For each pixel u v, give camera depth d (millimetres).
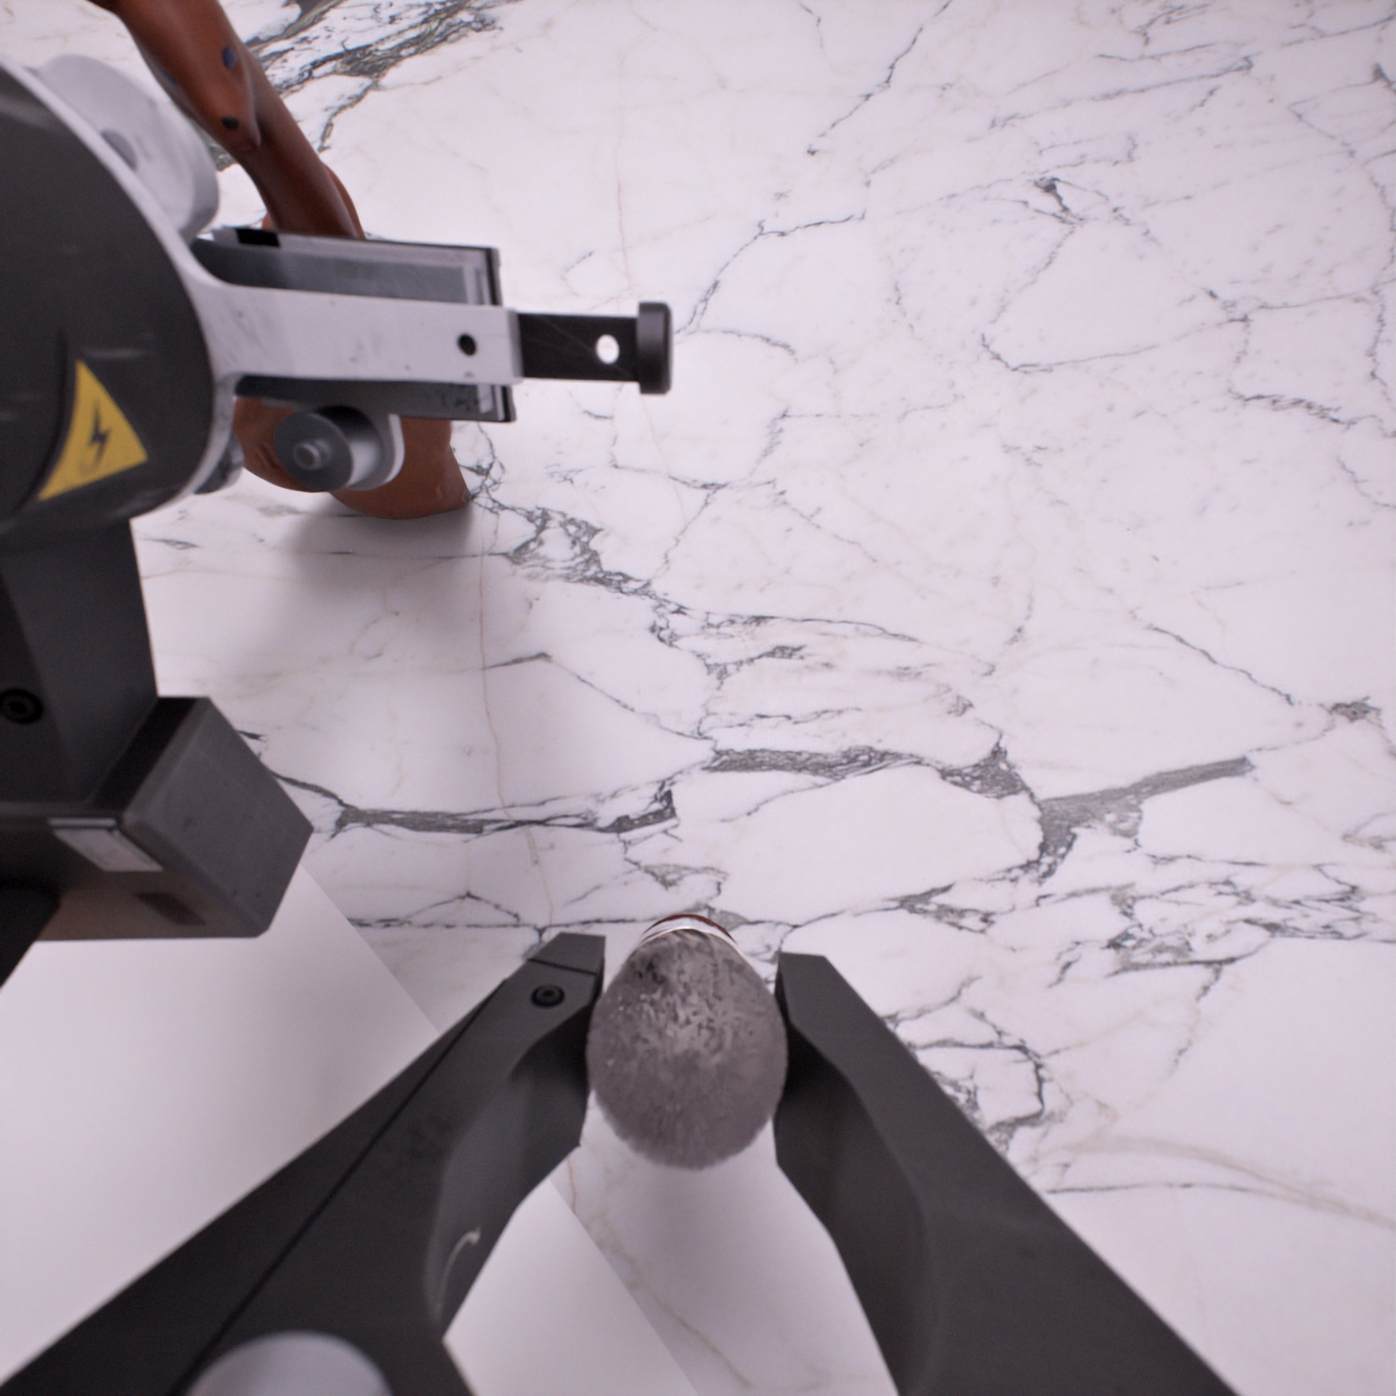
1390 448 262
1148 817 234
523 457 265
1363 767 238
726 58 301
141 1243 212
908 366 272
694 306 278
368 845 233
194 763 119
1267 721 241
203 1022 223
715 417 268
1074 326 274
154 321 102
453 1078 107
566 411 269
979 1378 79
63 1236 213
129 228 101
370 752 240
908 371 272
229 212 286
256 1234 87
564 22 305
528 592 253
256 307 109
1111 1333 85
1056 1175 213
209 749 122
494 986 224
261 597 253
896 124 294
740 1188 212
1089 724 241
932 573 254
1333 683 244
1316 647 247
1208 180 286
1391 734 240
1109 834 233
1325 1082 219
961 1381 78
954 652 247
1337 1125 216
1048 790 236
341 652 248
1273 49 297
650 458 264
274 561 255
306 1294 81
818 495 261
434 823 235
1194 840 233
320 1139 98
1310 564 253
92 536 114
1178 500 259
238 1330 79
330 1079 219
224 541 257
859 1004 130
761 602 252
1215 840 233
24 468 88
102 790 111
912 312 277
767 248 284
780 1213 210
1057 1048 220
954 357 273
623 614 251
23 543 99
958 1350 81
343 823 235
